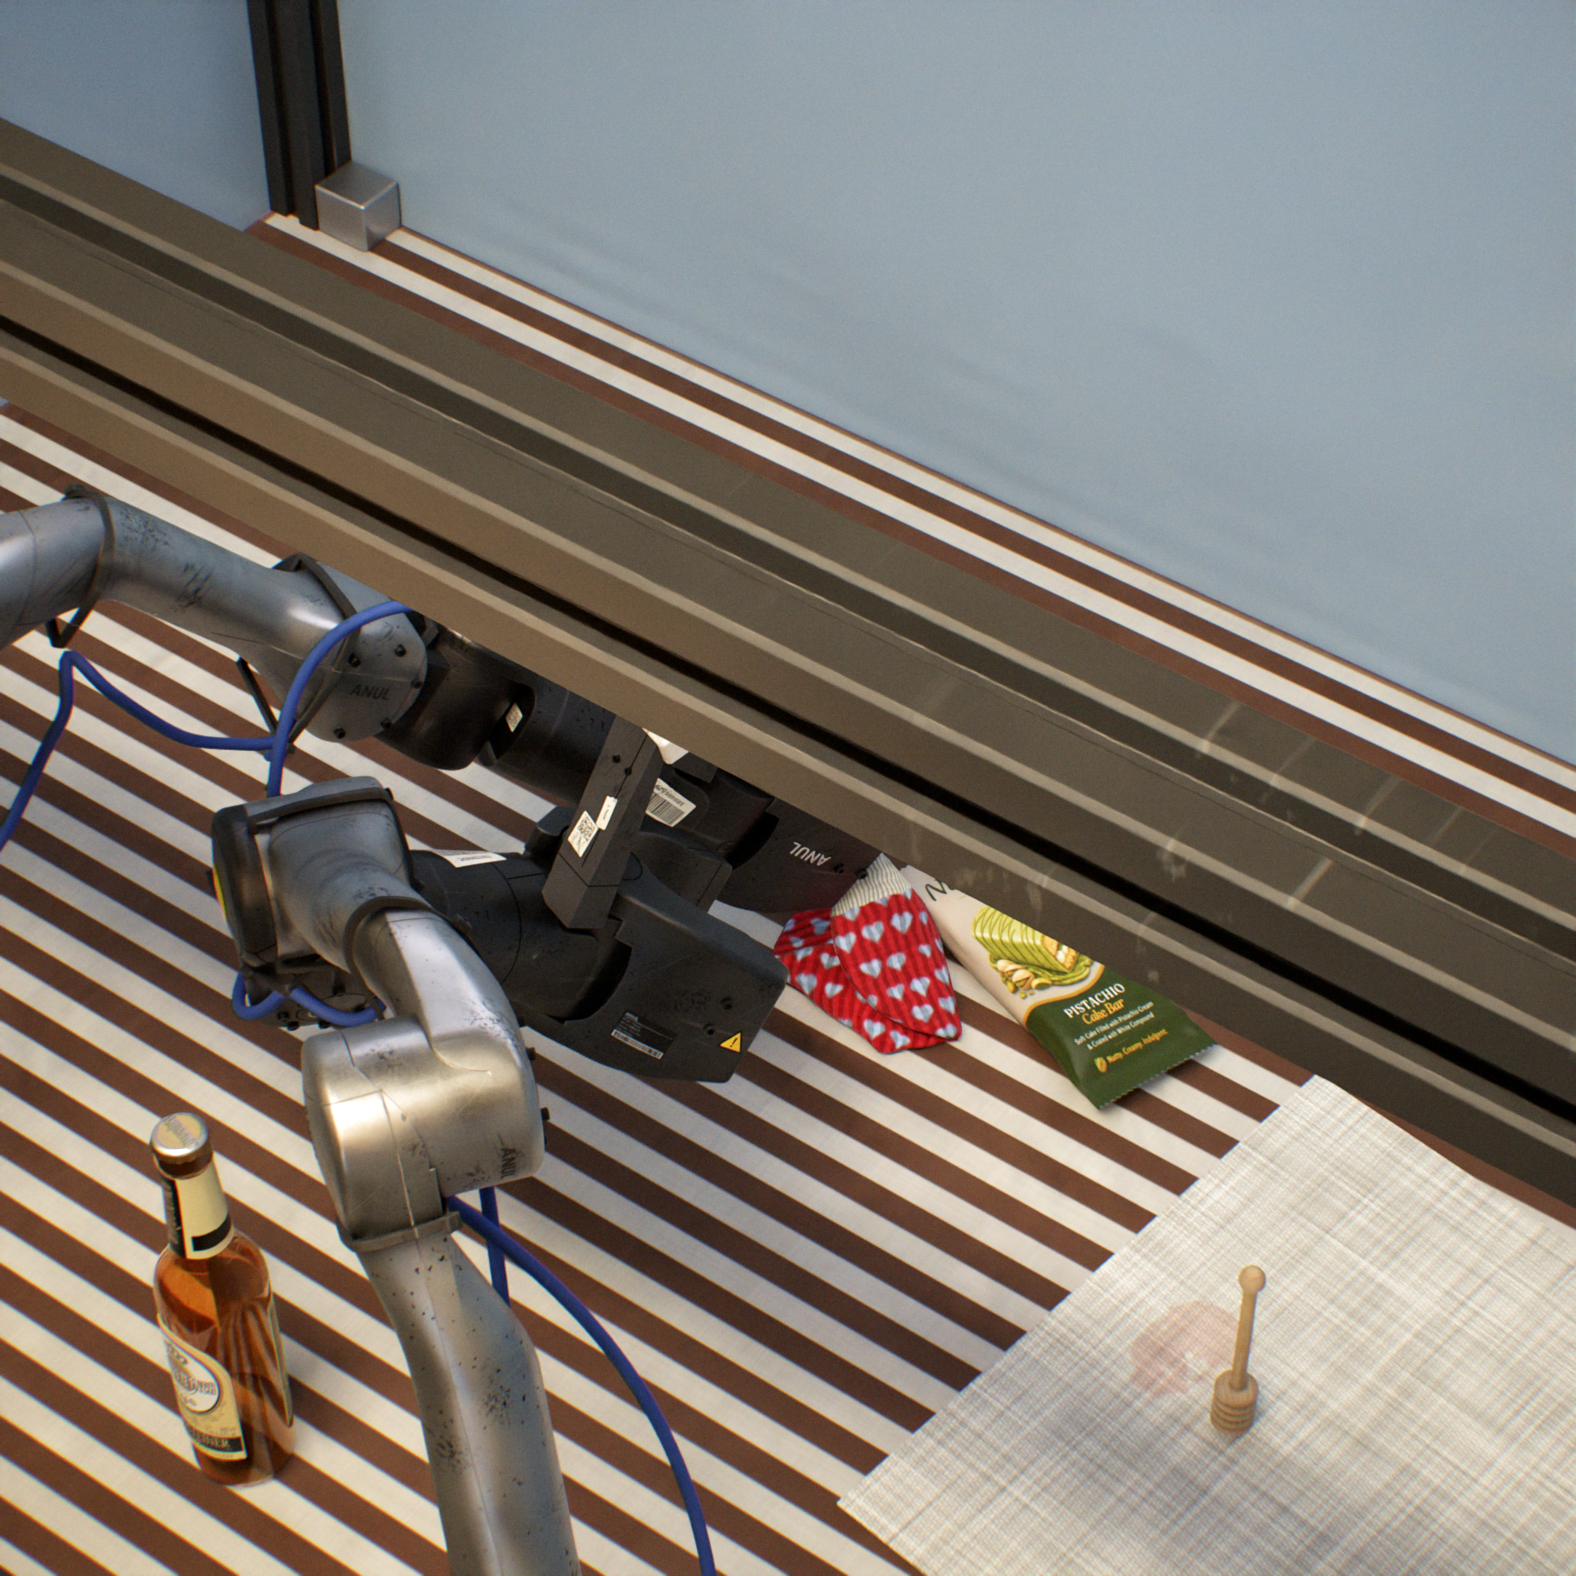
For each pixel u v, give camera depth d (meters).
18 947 1.909
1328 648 2.077
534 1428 1.285
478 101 2.239
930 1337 1.738
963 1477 1.680
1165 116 1.917
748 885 1.813
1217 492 2.057
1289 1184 1.803
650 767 1.557
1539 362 1.864
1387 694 2.053
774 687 0.688
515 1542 1.282
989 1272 1.765
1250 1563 1.649
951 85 1.996
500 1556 1.283
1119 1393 1.714
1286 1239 1.779
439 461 0.718
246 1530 1.659
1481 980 0.624
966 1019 1.880
